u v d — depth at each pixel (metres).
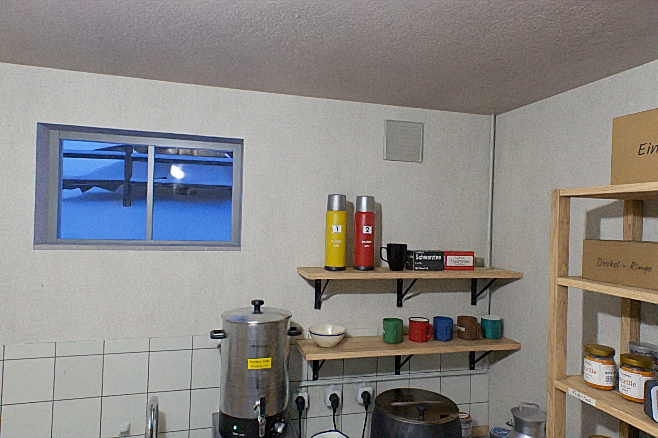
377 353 1.667
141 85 1.643
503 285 1.957
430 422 1.487
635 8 1.024
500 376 1.963
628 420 1.056
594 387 1.225
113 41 1.300
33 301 1.556
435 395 1.713
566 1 0.996
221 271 1.723
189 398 1.685
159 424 1.658
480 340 1.860
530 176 1.815
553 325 1.277
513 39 1.201
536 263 1.769
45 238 1.669
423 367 1.946
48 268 1.567
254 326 1.445
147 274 1.652
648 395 1.032
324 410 1.827
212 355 1.706
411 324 1.810
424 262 1.785
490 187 2.010
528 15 1.064
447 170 1.983
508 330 1.919
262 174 1.763
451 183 1.989
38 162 1.579
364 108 1.876
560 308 1.273
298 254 1.804
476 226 2.025
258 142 1.758
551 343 1.283
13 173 1.538
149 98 1.650
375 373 1.886
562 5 1.014
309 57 1.371
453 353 1.985
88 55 1.424
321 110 1.826
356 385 1.852
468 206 2.013
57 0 1.065
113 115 1.618
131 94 1.634
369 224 1.723
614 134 1.126
